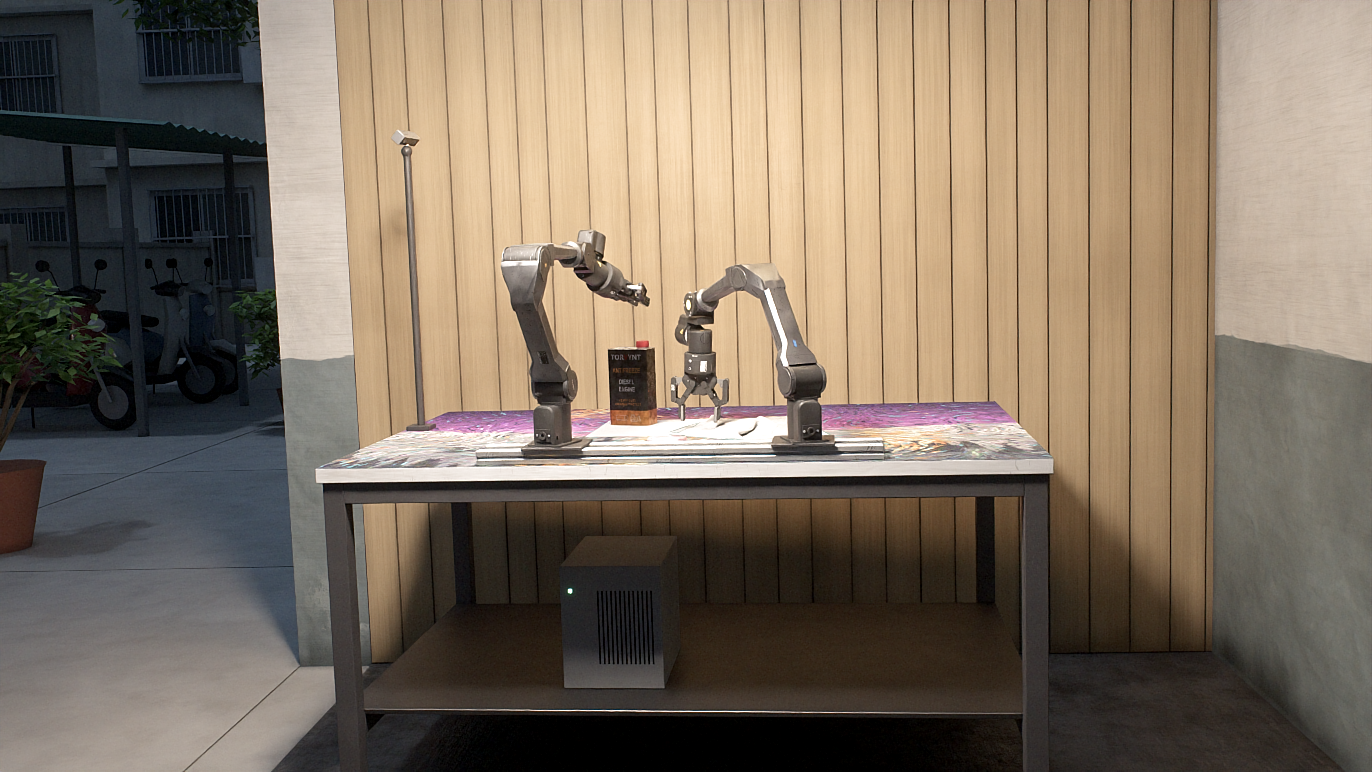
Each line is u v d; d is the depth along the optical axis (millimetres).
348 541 2821
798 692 2911
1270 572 3402
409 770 3169
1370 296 2803
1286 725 3275
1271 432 3371
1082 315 3789
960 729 3319
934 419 3256
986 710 2762
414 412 3927
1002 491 2648
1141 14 3694
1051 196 3759
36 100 24381
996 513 3862
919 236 3792
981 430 3040
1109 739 3221
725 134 3792
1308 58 3085
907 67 3745
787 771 3089
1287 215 3232
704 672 3070
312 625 4013
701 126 3794
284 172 3875
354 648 2843
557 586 3958
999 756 3137
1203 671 3700
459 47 3809
